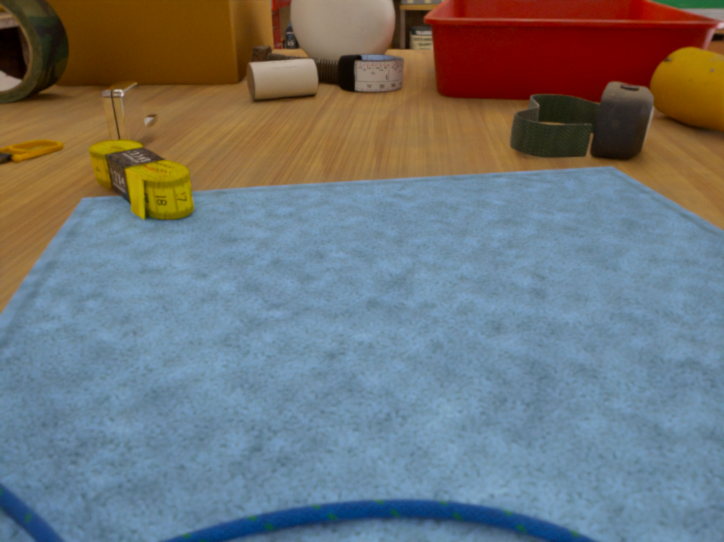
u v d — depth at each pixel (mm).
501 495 144
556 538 129
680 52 471
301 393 179
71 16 617
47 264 256
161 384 183
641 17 750
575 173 357
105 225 293
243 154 412
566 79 542
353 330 209
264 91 556
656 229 283
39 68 558
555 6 801
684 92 449
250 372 188
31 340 205
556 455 155
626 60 524
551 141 383
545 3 802
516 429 164
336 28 664
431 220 295
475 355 195
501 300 226
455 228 286
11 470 152
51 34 567
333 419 168
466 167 382
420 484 147
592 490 145
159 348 200
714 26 494
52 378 186
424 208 309
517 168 380
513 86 554
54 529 129
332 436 162
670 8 639
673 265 250
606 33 515
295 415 170
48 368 190
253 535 134
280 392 179
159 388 181
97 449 159
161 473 151
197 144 436
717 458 153
